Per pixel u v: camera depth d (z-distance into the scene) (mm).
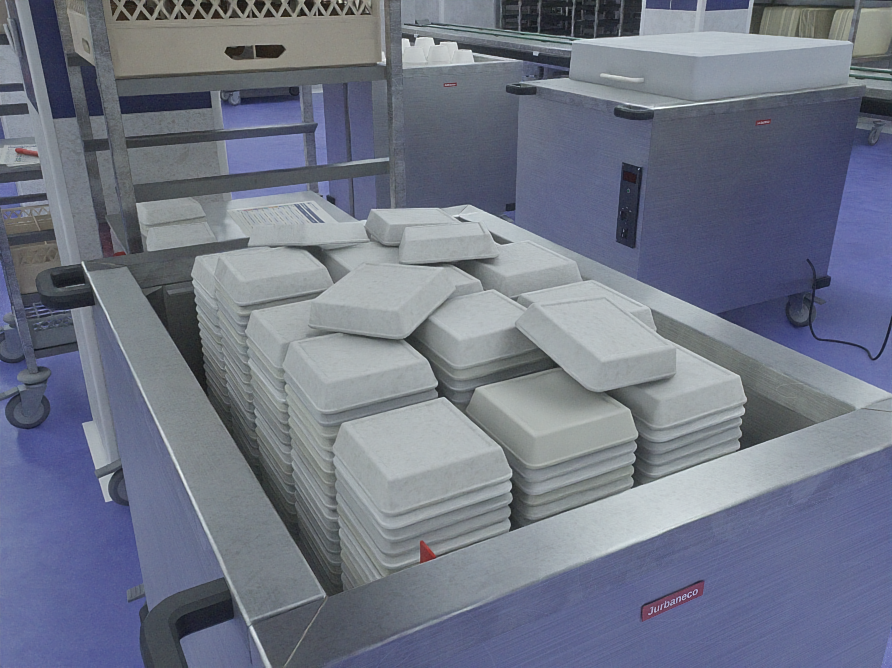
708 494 729
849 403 881
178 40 1420
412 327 901
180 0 1401
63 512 2222
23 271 2481
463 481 739
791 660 873
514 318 927
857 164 5967
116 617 1865
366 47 1575
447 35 5597
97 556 2056
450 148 4015
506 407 824
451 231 1135
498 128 4104
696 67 2640
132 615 1870
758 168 2867
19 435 2587
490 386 865
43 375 2561
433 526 736
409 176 3962
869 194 5202
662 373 866
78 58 1787
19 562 2040
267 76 1504
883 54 6339
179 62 1433
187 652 1058
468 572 637
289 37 1503
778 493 745
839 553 843
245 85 1492
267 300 1052
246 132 2003
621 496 727
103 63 1353
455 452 751
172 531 942
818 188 3053
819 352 3109
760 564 780
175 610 608
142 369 961
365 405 831
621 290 1187
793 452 792
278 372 943
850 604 891
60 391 2851
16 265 2467
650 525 689
